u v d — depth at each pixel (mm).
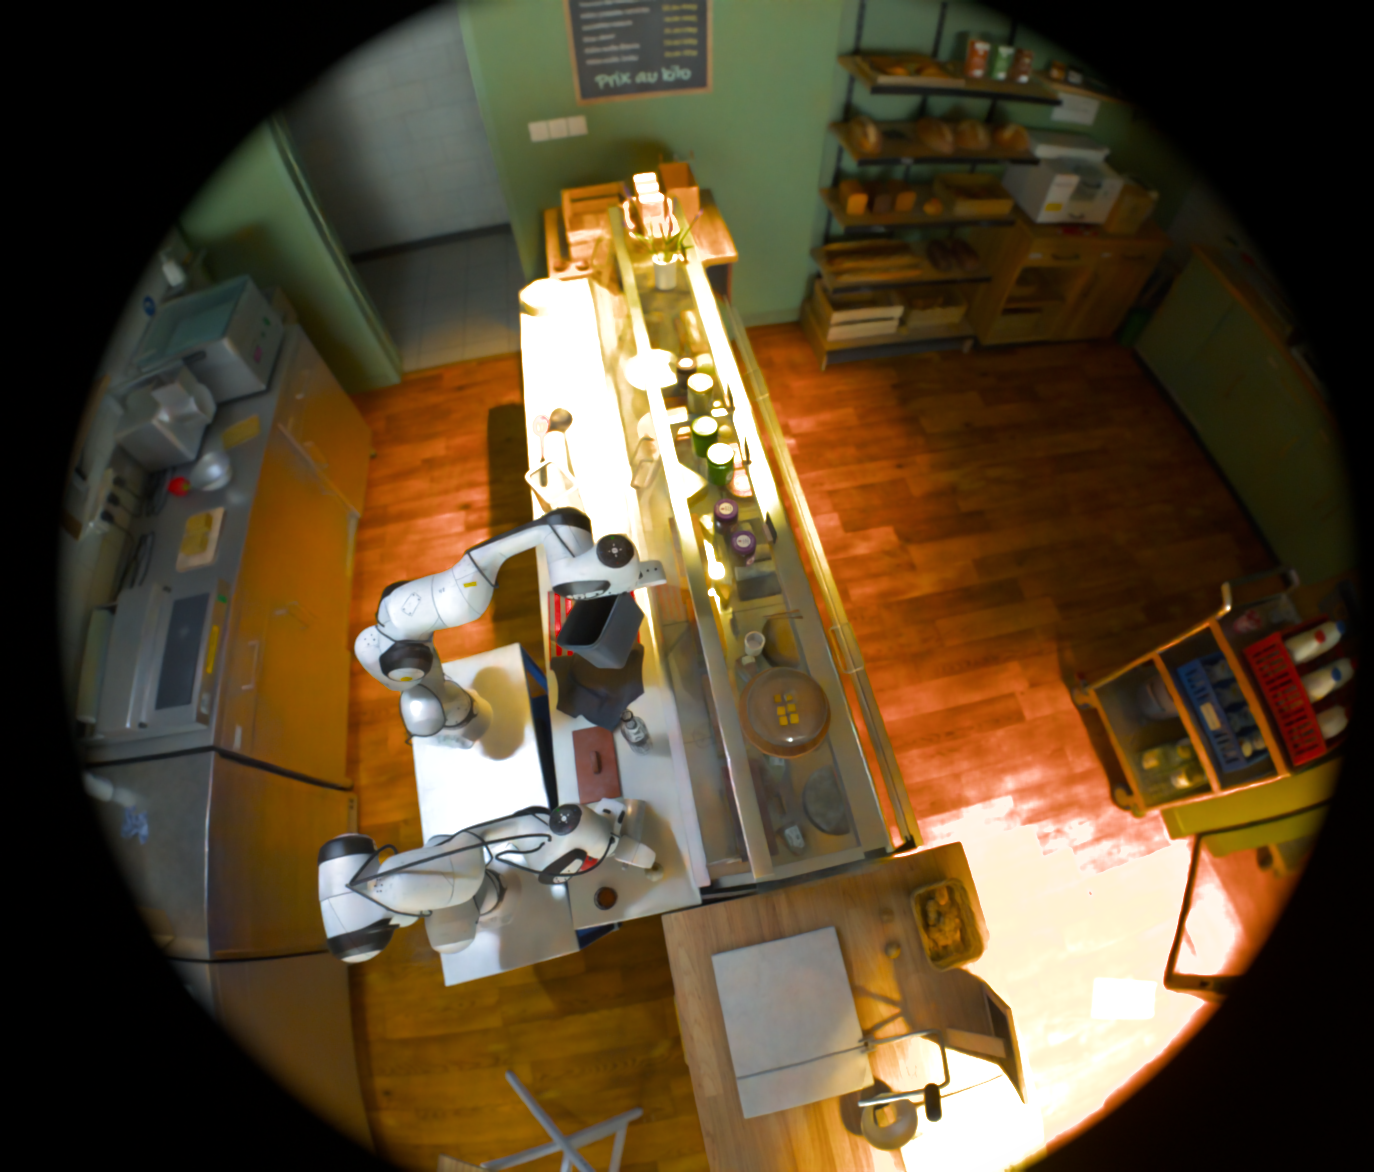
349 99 3004
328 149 3253
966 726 2456
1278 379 2497
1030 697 2512
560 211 2680
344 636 2456
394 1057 1867
